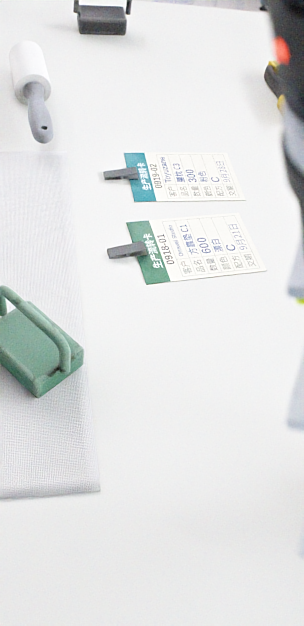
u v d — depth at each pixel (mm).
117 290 666
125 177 783
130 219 738
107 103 889
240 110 924
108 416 569
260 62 1032
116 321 639
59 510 507
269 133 894
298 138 156
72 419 560
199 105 917
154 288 675
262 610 475
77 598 464
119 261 693
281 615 474
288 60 138
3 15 1031
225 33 1086
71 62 952
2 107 852
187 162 821
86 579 474
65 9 1071
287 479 551
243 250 728
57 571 475
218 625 464
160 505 521
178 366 614
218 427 577
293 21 126
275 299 688
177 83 950
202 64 999
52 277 663
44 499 511
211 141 861
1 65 924
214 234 739
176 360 618
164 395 591
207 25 1097
